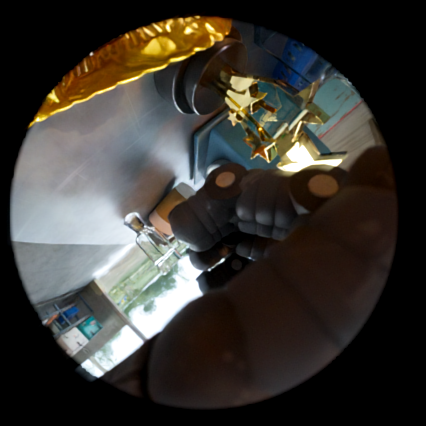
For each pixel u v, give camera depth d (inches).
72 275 93.72
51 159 3.84
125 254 156.57
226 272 3.25
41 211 4.74
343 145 16.34
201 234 2.01
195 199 2.05
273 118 4.03
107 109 4.09
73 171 4.74
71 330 92.11
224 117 8.85
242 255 3.09
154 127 6.13
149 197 10.88
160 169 9.10
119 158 5.98
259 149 5.07
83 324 106.00
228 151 9.08
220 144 9.18
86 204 6.43
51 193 4.62
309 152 4.06
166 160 8.84
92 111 3.80
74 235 7.31
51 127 3.24
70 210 5.90
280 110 3.77
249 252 2.97
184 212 1.99
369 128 12.77
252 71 7.90
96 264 113.79
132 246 154.16
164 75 4.04
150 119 5.64
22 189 3.62
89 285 132.87
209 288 3.13
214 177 2.09
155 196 11.54
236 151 8.67
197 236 2.00
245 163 8.70
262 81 3.70
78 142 4.16
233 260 3.31
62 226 6.15
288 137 4.25
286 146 4.47
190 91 4.22
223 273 3.23
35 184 3.91
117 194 7.71
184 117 7.04
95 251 95.73
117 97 4.04
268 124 4.40
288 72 9.21
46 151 3.56
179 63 3.65
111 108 4.16
